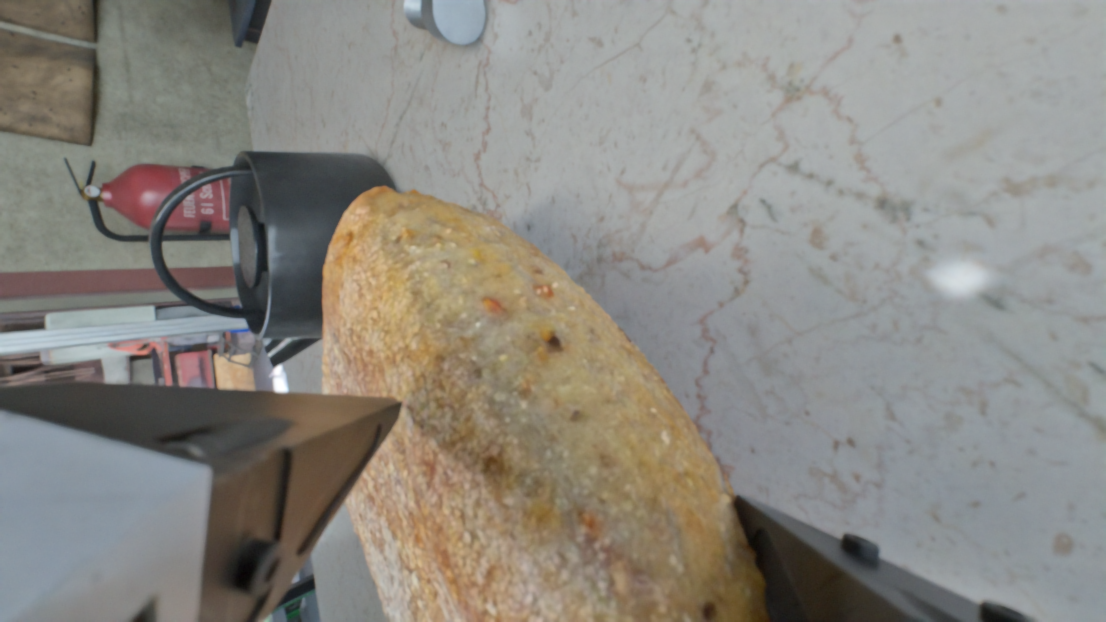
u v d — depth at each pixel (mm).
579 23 203
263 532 58
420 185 322
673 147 175
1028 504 113
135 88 1120
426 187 316
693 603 81
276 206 285
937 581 127
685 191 173
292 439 60
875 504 137
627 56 187
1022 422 112
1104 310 101
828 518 146
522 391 100
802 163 143
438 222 139
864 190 132
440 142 298
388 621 172
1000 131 110
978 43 112
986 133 112
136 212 986
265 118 620
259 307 373
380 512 154
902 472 131
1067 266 105
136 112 1115
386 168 360
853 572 71
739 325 162
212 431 58
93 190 960
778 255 150
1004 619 62
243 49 1298
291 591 3063
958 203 117
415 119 319
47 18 1011
